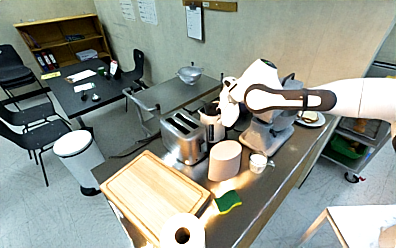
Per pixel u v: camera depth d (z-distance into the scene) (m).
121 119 2.826
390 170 1.941
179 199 0.788
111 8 3.067
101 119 2.845
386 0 0.866
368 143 1.542
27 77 2.936
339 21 1.024
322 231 1.515
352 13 0.972
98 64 2.640
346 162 1.804
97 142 2.449
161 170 0.909
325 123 1.199
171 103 1.555
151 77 3.138
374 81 0.460
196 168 0.963
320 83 1.240
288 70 1.362
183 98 1.610
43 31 3.182
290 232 1.519
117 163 1.007
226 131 1.104
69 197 1.843
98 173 0.960
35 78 3.295
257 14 1.342
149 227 0.703
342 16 1.006
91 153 1.659
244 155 1.018
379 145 1.489
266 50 1.418
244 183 0.883
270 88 0.564
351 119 1.790
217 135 1.034
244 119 1.264
